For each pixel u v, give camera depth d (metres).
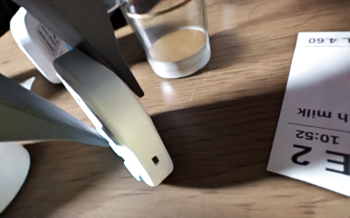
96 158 0.138
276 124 0.119
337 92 0.121
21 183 0.138
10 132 0.075
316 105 0.119
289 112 0.121
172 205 0.105
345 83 0.123
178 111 0.145
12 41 0.345
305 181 0.096
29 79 0.230
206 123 0.132
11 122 0.074
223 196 0.102
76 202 0.121
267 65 0.151
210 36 0.195
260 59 0.157
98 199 0.118
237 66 0.159
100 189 0.122
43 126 0.083
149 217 0.105
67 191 0.127
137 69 0.192
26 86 0.219
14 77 0.253
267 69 0.148
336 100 0.118
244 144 0.116
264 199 0.096
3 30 2.611
